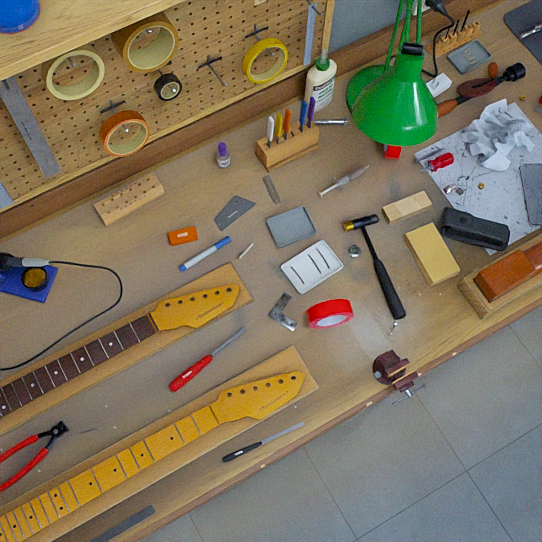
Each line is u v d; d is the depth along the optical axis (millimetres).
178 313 1447
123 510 1332
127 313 1475
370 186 1588
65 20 927
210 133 1613
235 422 1381
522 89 1686
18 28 910
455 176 1596
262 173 1598
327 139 1632
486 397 2323
